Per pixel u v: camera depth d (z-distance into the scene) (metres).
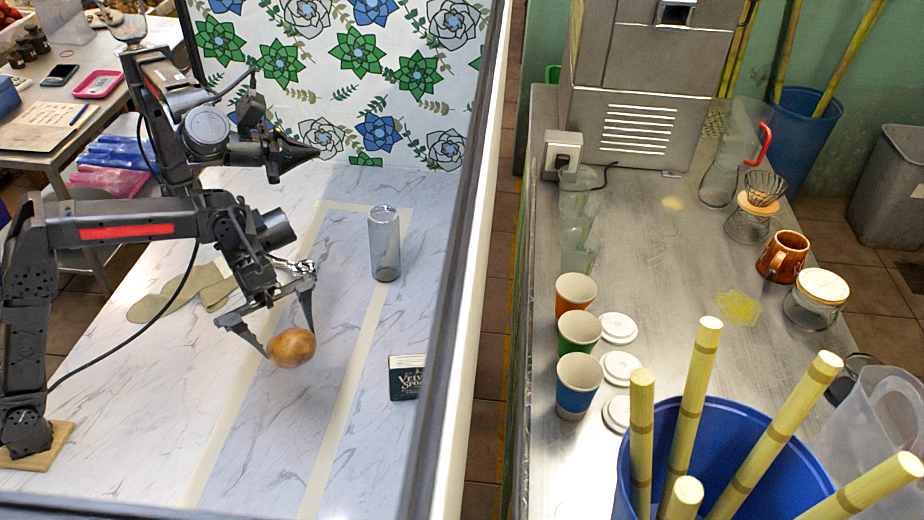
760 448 0.859
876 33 2.602
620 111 1.681
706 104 1.645
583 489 1.060
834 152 2.965
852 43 2.295
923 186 2.592
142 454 1.065
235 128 1.695
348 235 1.510
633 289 1.425
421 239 1.510
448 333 0.462
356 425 1.122
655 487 1.016
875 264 2.761
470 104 1.581
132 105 3.442
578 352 1.134
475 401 2.141
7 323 0.884
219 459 1.063
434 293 1.376
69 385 1.162
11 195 2.873
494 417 2.097
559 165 1.657
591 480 1.073
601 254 1.511
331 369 1.212
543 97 2.092
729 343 1.316
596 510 1.034
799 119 2.541
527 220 1.597
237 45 1.539
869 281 2.677
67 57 2.378
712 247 1.547
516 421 1.158
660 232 1.583
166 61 1.126
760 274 1.475
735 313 1.381
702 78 1.601
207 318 1.296
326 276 1.402
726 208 1.670
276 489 1.028
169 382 1.175
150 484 1.027
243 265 1.006
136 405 1.136
